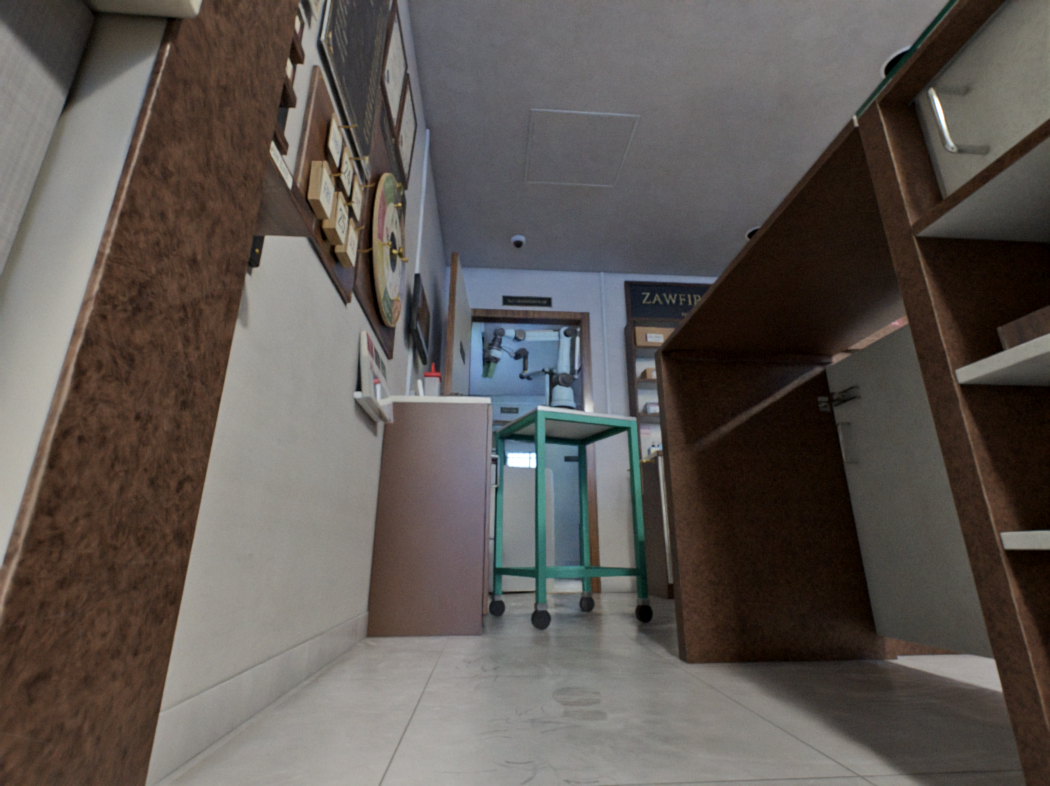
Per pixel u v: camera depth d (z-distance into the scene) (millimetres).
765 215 3725
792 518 1465
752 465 1505
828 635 1373
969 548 556
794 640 1362
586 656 1421
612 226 3847
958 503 571
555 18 2347
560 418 2188
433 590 1817
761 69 2597
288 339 1040
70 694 171
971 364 564
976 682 1129
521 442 10312
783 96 2752
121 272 190
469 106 2809
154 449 211
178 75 221
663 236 3970
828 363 1621
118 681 193
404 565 1835
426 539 1868
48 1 189
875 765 693
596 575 2046
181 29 222
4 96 173
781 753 735
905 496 1296
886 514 1356
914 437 1272
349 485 1519
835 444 1546
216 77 250
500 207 3632
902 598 1297
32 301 176
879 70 2604
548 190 3462
